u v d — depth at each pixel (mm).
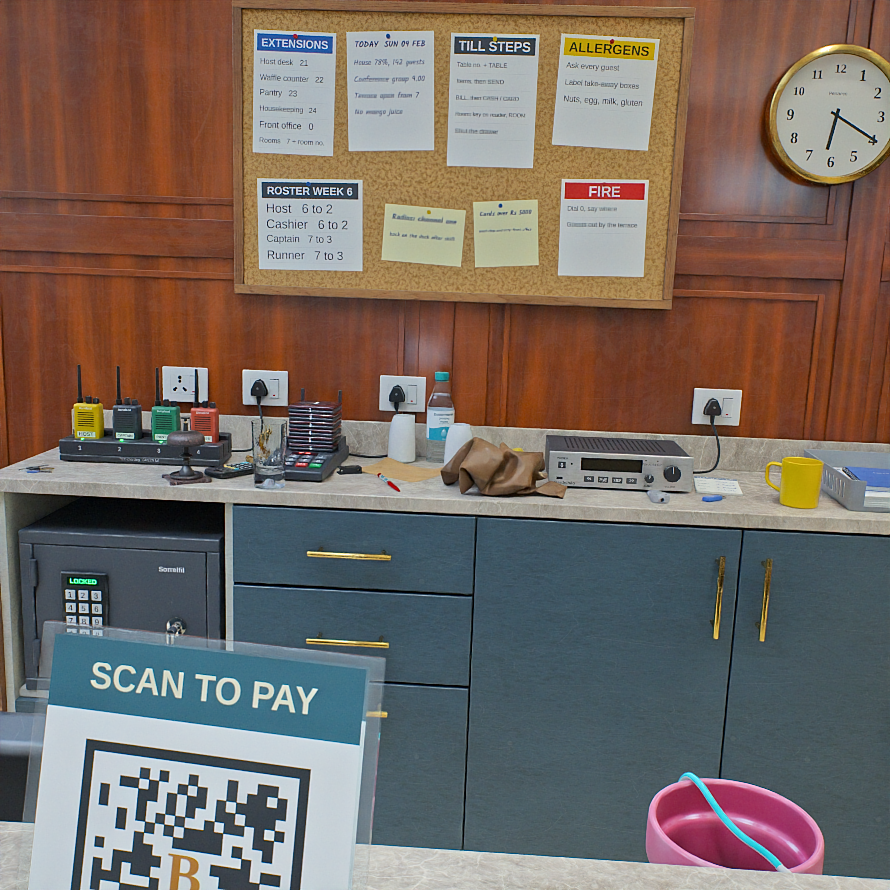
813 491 1890
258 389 2280
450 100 2154
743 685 1915
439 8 2113
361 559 1911
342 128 2180
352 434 2294
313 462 2018
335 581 1923
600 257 2200
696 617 1894
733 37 2117
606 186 2170
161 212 2259
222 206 2249
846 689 1904
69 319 2320
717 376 2257
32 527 1999
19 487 1922
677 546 1869
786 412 2263
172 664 283
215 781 279
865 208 2159
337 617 1937
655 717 1938
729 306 2225
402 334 2274
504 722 1959
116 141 2235
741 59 2125
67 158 2248
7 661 2016
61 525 2022
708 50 2125
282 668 277
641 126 2142
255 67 2166
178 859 279
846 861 1973
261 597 1938
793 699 1914
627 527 1868
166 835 280
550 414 2296
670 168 2156
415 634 1934
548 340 2264
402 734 1976
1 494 1948
